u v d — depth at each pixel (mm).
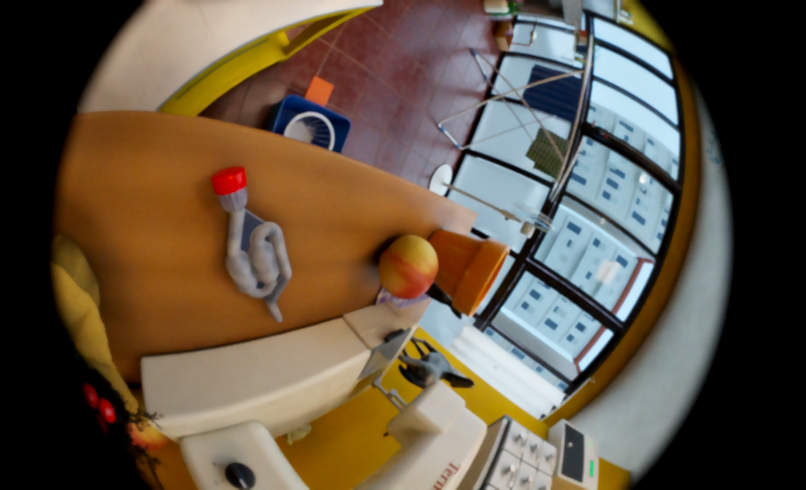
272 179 127
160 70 64
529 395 1214
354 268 249
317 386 178
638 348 661
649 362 443
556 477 182
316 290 218
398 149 1205
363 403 460
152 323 81
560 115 867
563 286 1236
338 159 158
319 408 225
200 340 126
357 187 189
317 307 234
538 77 886
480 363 1524
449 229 407
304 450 275
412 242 249
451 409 229
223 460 63
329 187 167
